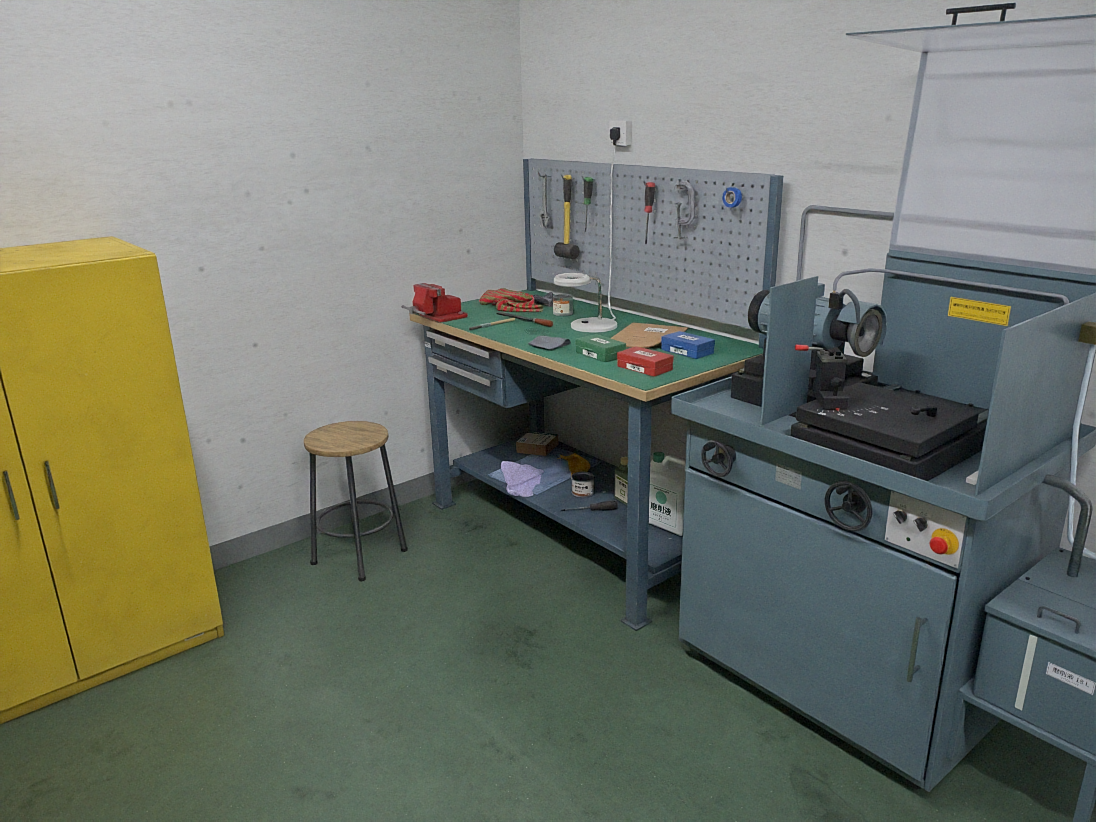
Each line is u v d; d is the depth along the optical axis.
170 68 2.642
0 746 2.319
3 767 2.246
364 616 2.859
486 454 3.661
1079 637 1.761
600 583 3.021
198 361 2.929
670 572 2.816
